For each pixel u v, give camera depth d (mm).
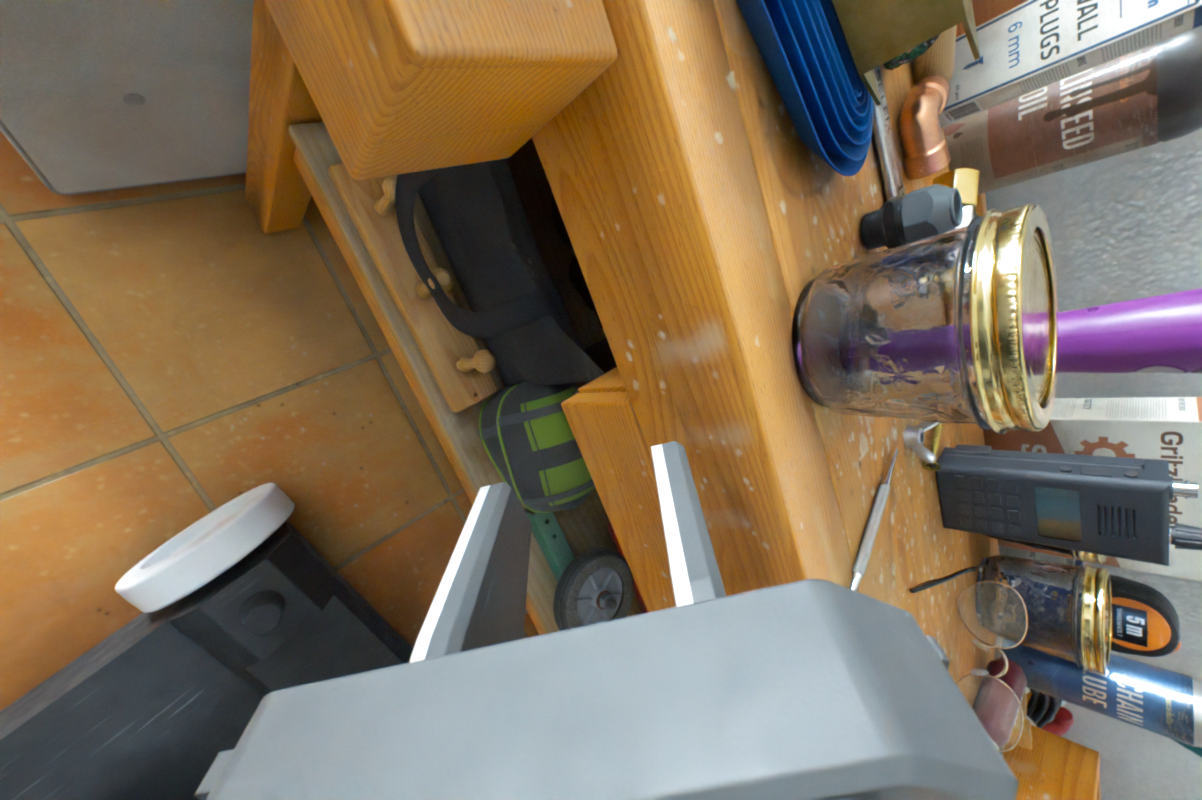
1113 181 431
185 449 702
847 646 58
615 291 230
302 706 70
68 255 628
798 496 222
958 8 173
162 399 686
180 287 699
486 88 137
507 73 133
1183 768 615
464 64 120
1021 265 148
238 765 65
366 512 862
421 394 608
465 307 582
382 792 58
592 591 616
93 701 529
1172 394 465
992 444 462
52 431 618
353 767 61
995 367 155
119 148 583
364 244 508
